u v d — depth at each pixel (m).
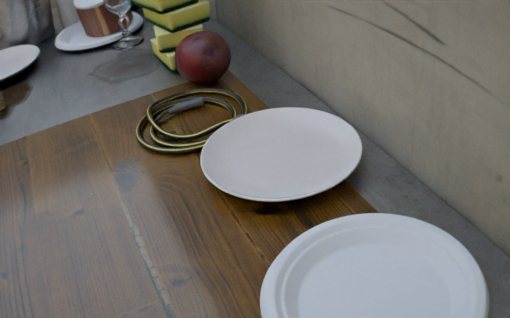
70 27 0.993
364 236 0.440
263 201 0.504
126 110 0.689
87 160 0.600
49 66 0.872
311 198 0.499
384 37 0.503
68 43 0.942
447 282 0.391
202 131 0.598
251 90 0.697
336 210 0.481
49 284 0.440
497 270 0.396
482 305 0.350
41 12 0.955
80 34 0.986
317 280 0.413
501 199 0.415
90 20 0.928
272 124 0.596
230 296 0.412
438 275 0.399
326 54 0.629
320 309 0.389
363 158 0.546
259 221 0.481
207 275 0.433
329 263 0.427
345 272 0.416
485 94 0.395
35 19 0.944
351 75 0.591
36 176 0.585
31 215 0.525
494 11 0.352
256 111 0.645
